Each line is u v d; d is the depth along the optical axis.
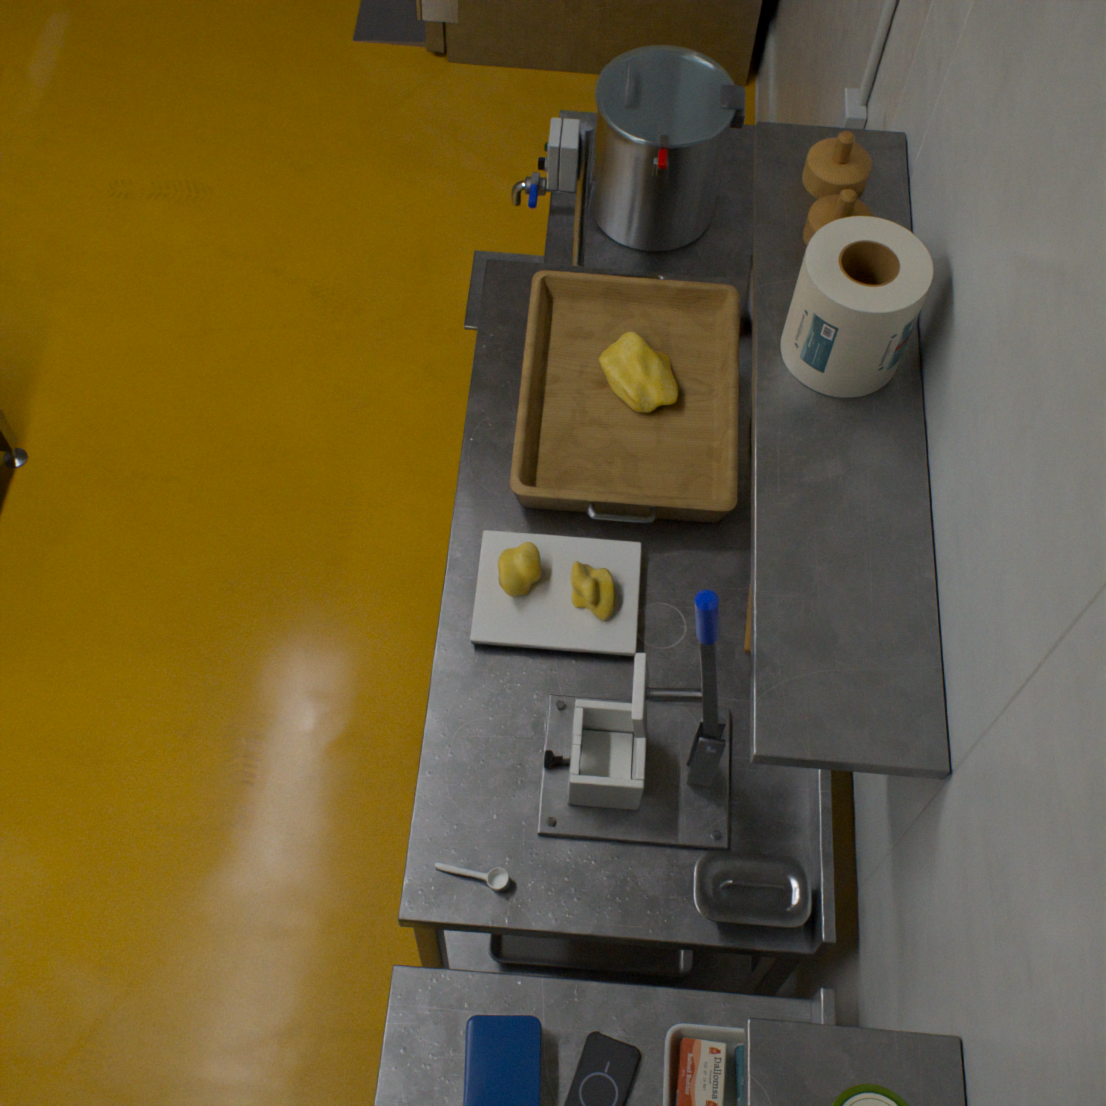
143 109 4.165
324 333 3.766
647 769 2.225
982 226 1.749
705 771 2.157
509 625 2.331
